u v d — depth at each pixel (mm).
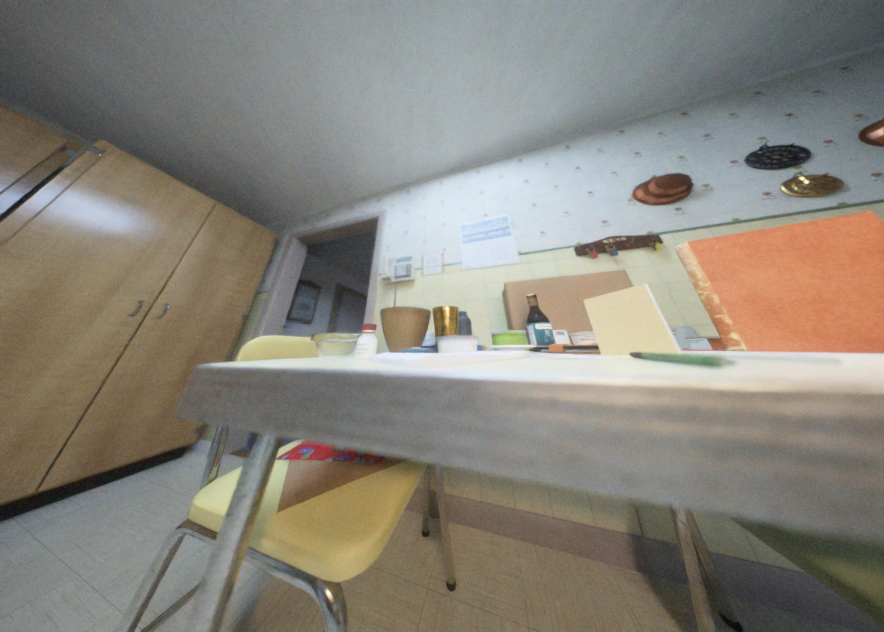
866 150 627
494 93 866
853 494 51
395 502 272
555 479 69
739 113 803
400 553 500
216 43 715
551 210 904
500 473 74
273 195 1419
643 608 389
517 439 77
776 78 811
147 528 580
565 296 562
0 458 587
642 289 236
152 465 887
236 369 143
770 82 812
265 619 381
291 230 1589
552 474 70
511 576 447
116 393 780
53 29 679
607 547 479
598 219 818
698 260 256
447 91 857
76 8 638
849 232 205
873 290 188
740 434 60
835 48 746
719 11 660
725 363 95
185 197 1039
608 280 544
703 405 65
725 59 771
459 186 1163
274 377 130
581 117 960
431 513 610
